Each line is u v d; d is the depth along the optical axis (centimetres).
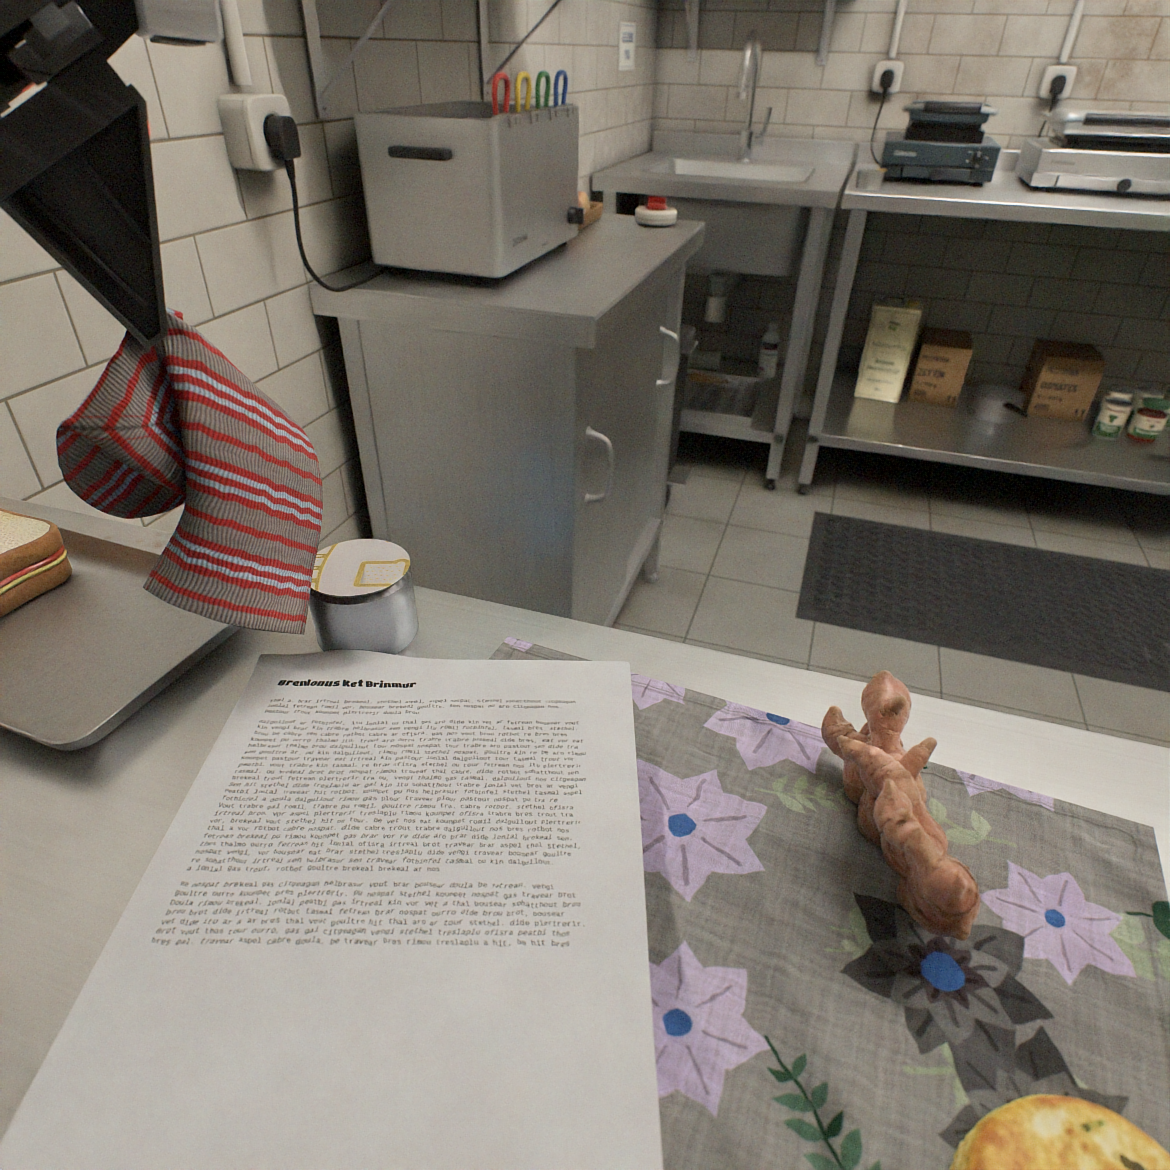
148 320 33.8
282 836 35.3
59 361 81.4
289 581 40.8
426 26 132.0
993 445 239.2
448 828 35.8
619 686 44.0
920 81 242.1
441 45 137.4
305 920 31.9
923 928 32.3
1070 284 258.6
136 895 32.8
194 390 35.3
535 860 34.5
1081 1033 28.9
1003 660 188.7
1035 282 261.4
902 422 252.7
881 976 30.5
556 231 131.4
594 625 48.8
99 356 85.7
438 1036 28.3
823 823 36.5
